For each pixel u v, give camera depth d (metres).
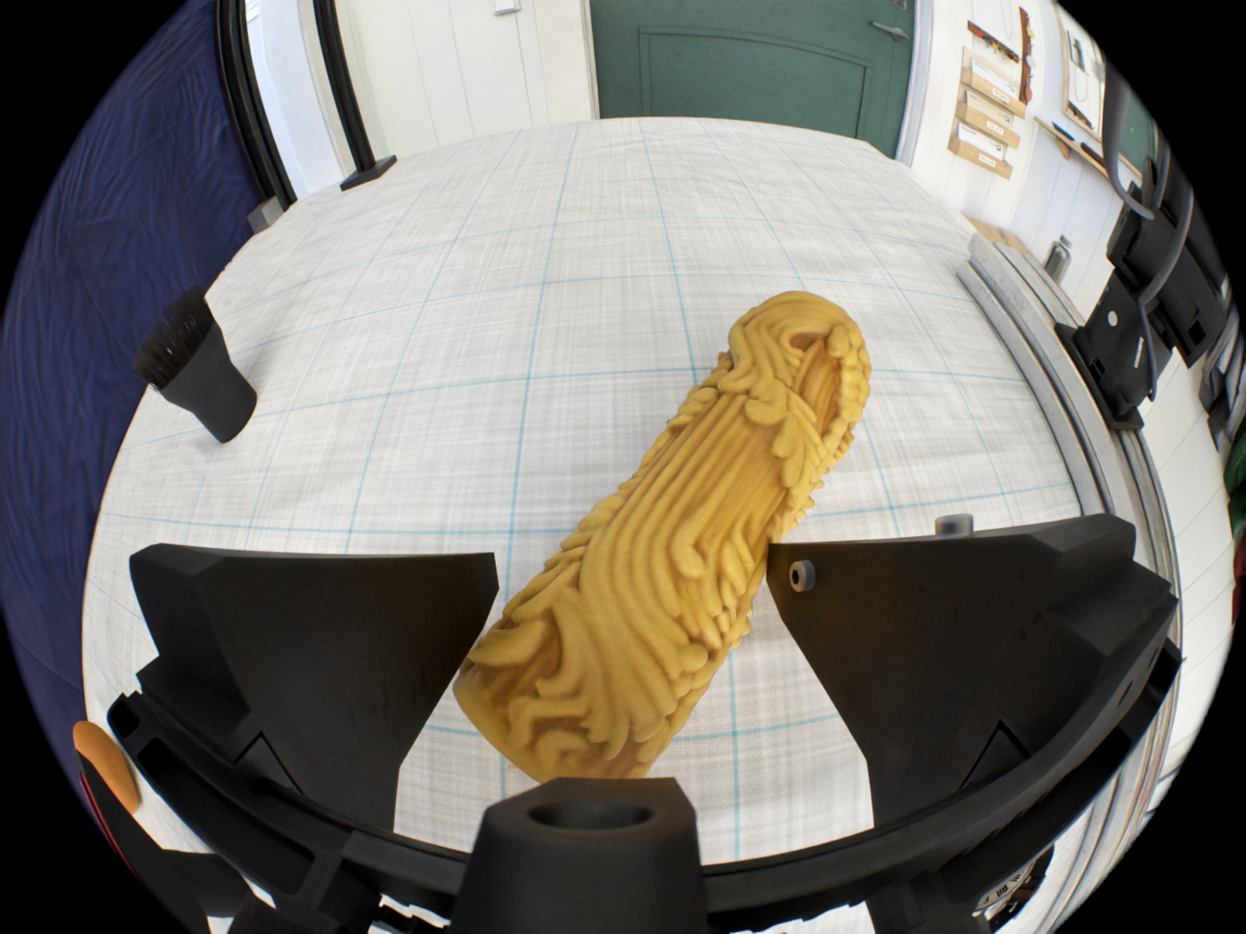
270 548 0.149
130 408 0.218
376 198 0.340
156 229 0.195
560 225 0.256
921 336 0.192
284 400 0.195
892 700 0.050
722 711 0.115
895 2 0.393
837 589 0.069
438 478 0.162
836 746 0.105
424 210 0.298
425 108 0.751
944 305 0.207
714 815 0.098
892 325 0.196
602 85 0.804
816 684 0.116
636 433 0.168
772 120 0.869
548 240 0.246
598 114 0.867
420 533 0.151
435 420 0.177
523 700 0.076
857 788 0.095
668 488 0.102
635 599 0.085
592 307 0.208
